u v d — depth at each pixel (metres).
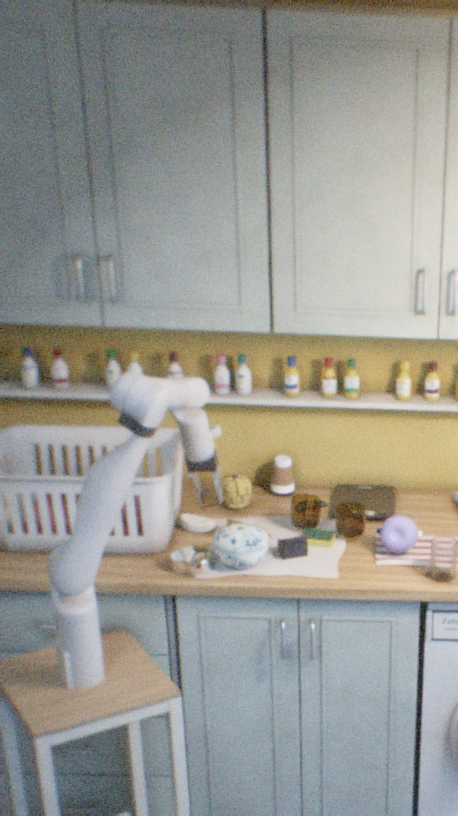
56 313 2.973
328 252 2.923
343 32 2.695
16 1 2.647
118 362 3.363
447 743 3.284
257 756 3.281
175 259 2.920
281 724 3.234
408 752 3.290
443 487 3.572
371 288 2.967
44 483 2.998
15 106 2.747
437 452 3.519
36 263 2.915
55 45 2.690
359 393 3.409
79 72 2.721
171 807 3.354
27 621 3.062
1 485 2.996
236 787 3.328
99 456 3.307
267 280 2.951
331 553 3.180
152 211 2.865
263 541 3.044
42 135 2.778
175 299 2.966
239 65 2.721
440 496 3.534
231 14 2.672
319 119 2.780
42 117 2.760
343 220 2.889
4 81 2.722
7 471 3.506
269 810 3.369
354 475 3.545
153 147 2.798
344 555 3.175
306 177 2.839
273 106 2.764
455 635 3.117
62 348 3.340
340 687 3.184
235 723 3.228
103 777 3.298
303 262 2.933
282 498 3.470
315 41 2.700
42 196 2.842
